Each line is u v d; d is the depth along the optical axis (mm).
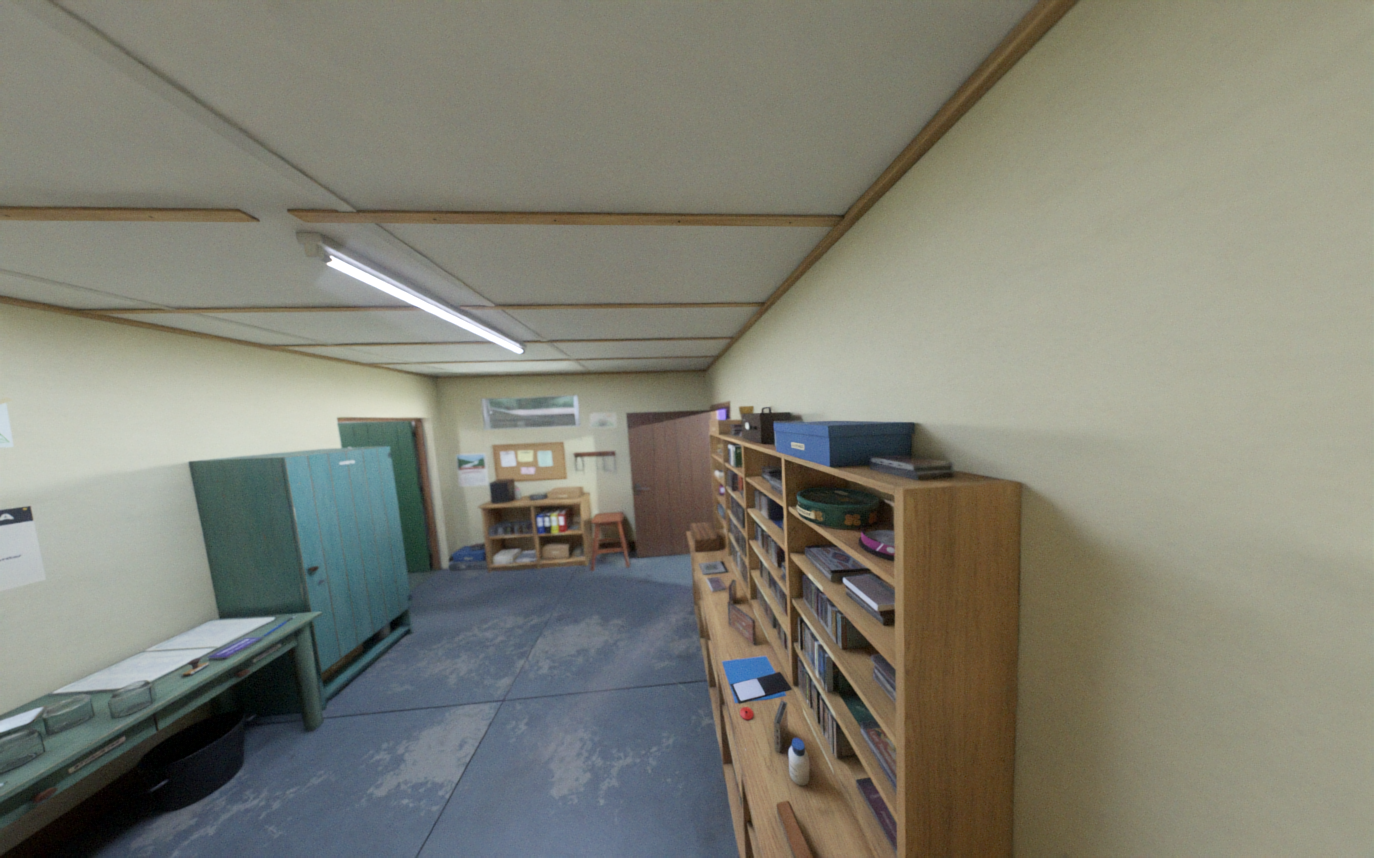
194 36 397
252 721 1588
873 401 786
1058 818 455
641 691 1680
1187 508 324
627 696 1653
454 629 2246
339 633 1719
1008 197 464
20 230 750
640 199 721
